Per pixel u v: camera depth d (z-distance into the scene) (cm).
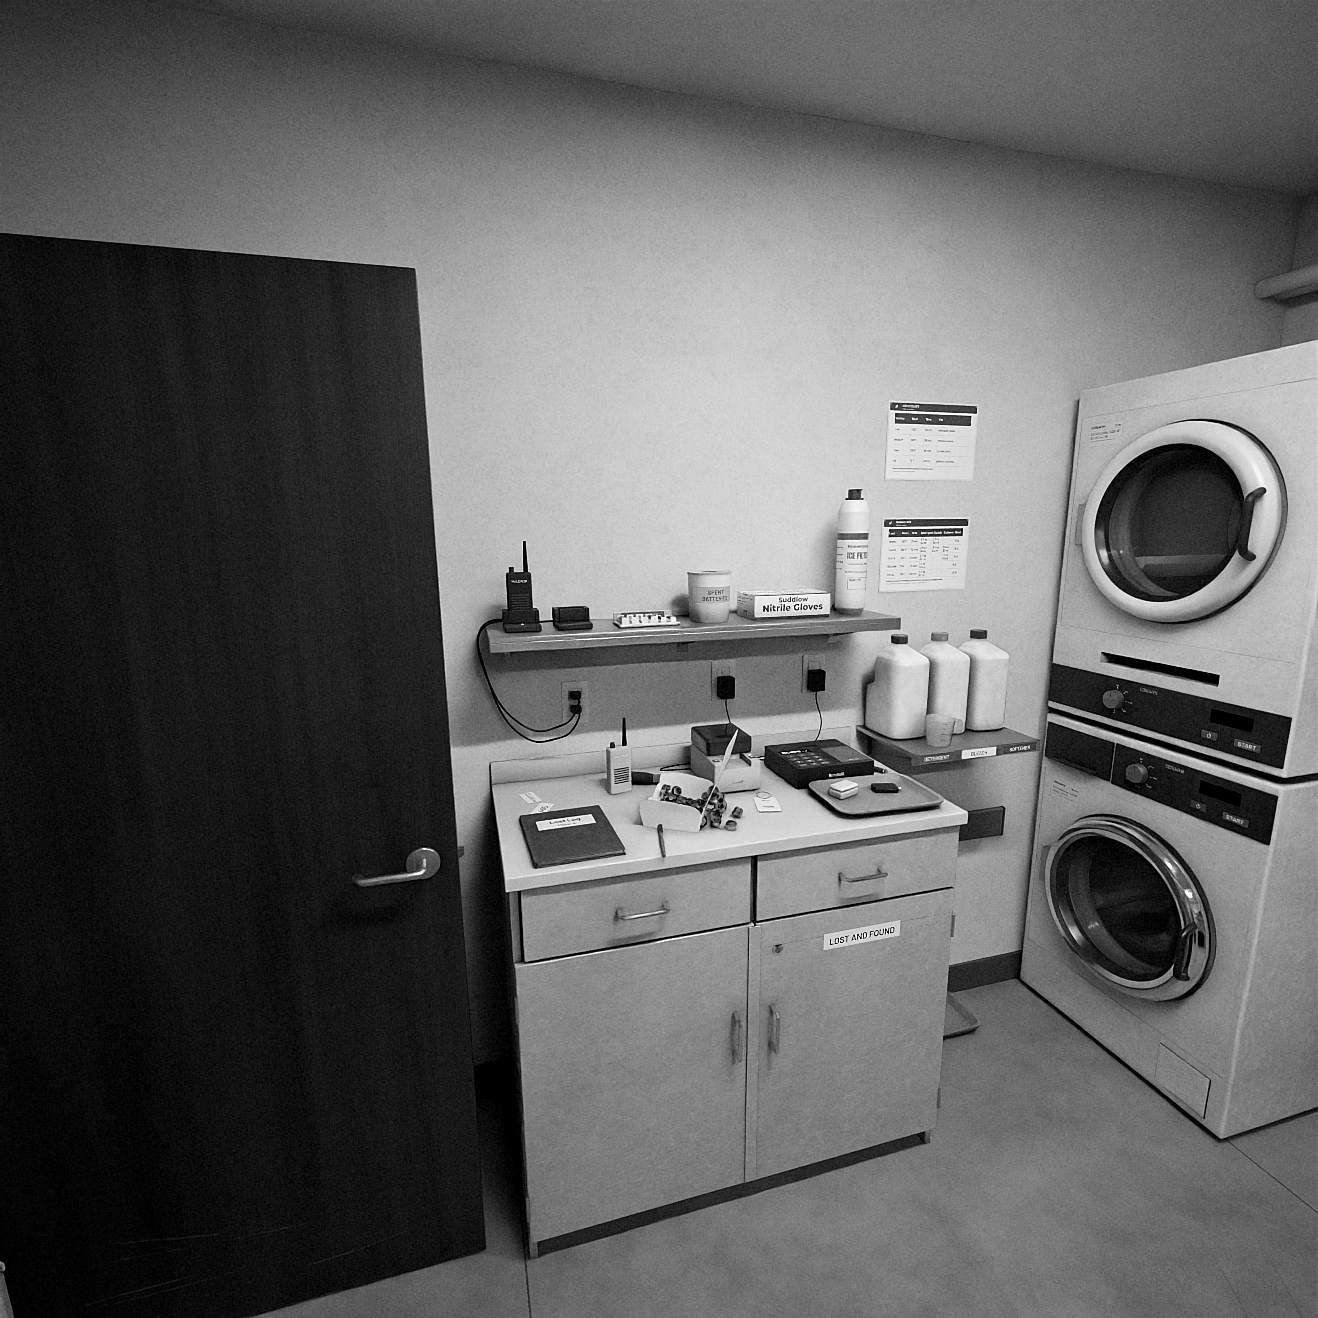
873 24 142.8
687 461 182.0
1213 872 178.7
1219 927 178.2
